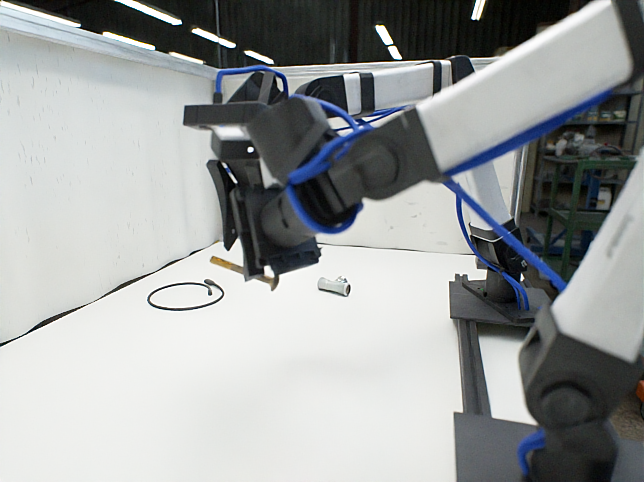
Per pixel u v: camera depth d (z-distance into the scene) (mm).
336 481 448
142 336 769
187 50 12494
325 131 358
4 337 748
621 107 5332
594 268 323
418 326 809
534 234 3896
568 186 5712
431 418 547
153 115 1099
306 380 632
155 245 1129
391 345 736
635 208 300
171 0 12250
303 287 1015
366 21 10998
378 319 840
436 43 10689
